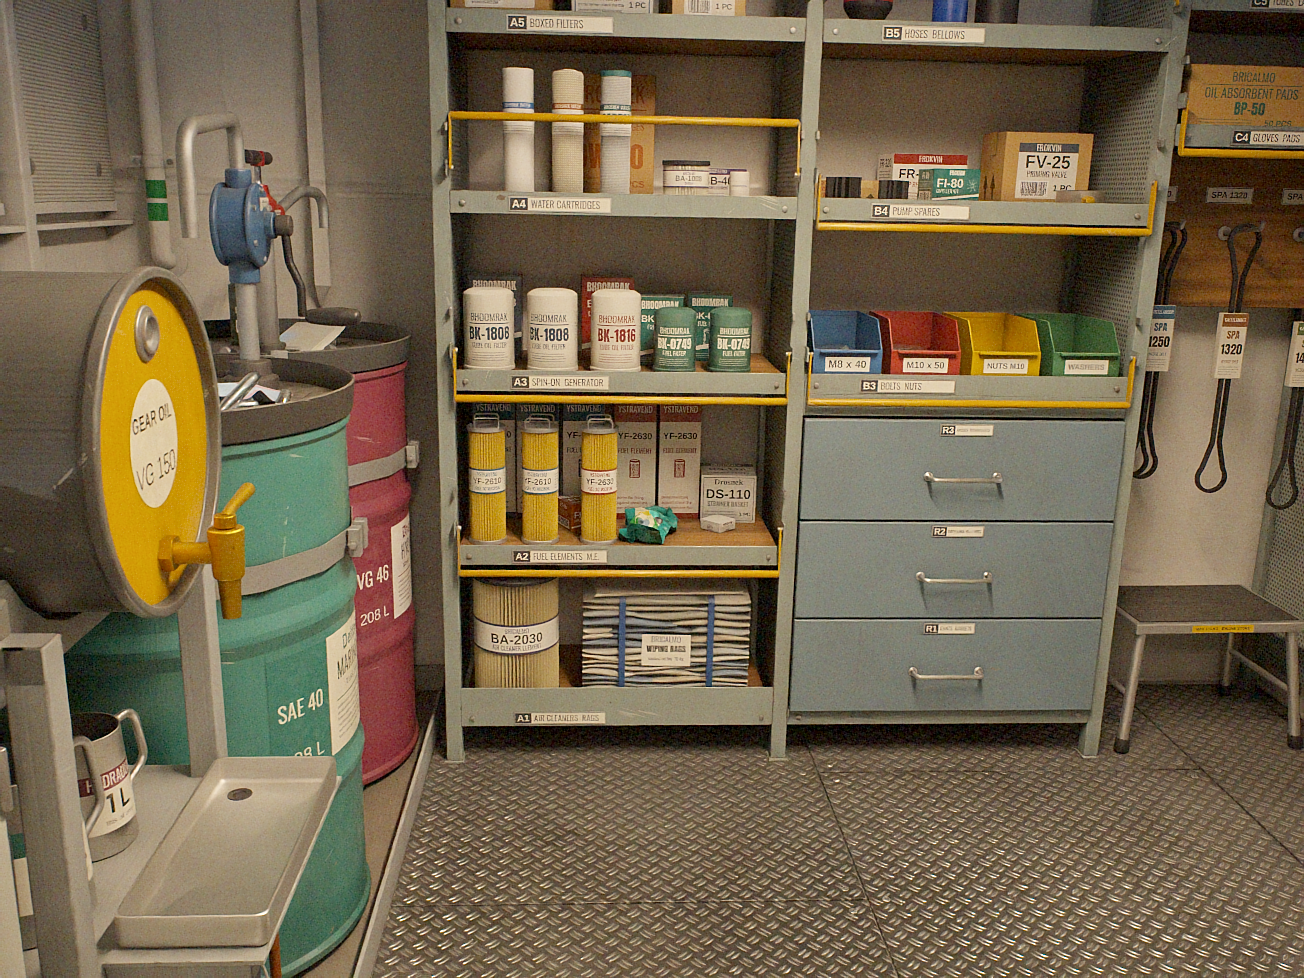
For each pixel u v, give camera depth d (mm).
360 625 2421
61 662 1117
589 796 2516
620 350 2469
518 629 2606
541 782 2571
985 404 2483
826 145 2766
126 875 1374
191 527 1403
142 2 2546
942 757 2724
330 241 2759
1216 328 2927
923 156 2609
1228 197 2703
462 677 2797
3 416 1096
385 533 2446
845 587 2579
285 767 1576
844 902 2157
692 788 2558
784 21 2296
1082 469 2541
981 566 2584
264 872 1370
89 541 1127
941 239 2835
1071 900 2178
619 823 2411
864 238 2825
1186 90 2406
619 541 2620
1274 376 2967
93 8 2580
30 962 1218
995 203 2406
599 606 2648
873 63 2725
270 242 1997
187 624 1549
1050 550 2584
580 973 1947
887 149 2776
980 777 2634
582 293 2649
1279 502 3002
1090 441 2526
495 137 2721
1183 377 2954
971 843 2364
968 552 2574
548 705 2631
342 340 2681
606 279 2645
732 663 2689
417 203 2748
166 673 1675
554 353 2462
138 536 1238
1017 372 2513
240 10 2624
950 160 2617
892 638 2616
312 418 1740
